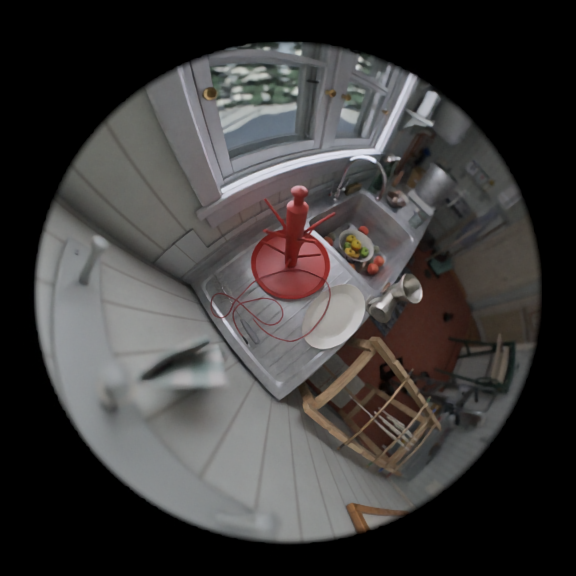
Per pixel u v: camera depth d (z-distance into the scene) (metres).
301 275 0.564
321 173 0.504
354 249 0.852
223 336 0.488
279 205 0.551
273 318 0.522
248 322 0.512
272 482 0.107
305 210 0.288
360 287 0.570
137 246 0.248
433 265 1.623
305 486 0.123
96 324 0.074
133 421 0.053
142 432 0.052
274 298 0.542
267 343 0.497
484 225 0.721
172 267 0.401
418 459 0.488
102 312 0.090
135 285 0.205
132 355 0.119
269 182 0.386
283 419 0.355
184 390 0.168
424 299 1.518
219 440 0.135
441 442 0.511
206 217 0.356
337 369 1.267
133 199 0.161
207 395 0.207
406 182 0.970
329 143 0.417
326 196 0.704
